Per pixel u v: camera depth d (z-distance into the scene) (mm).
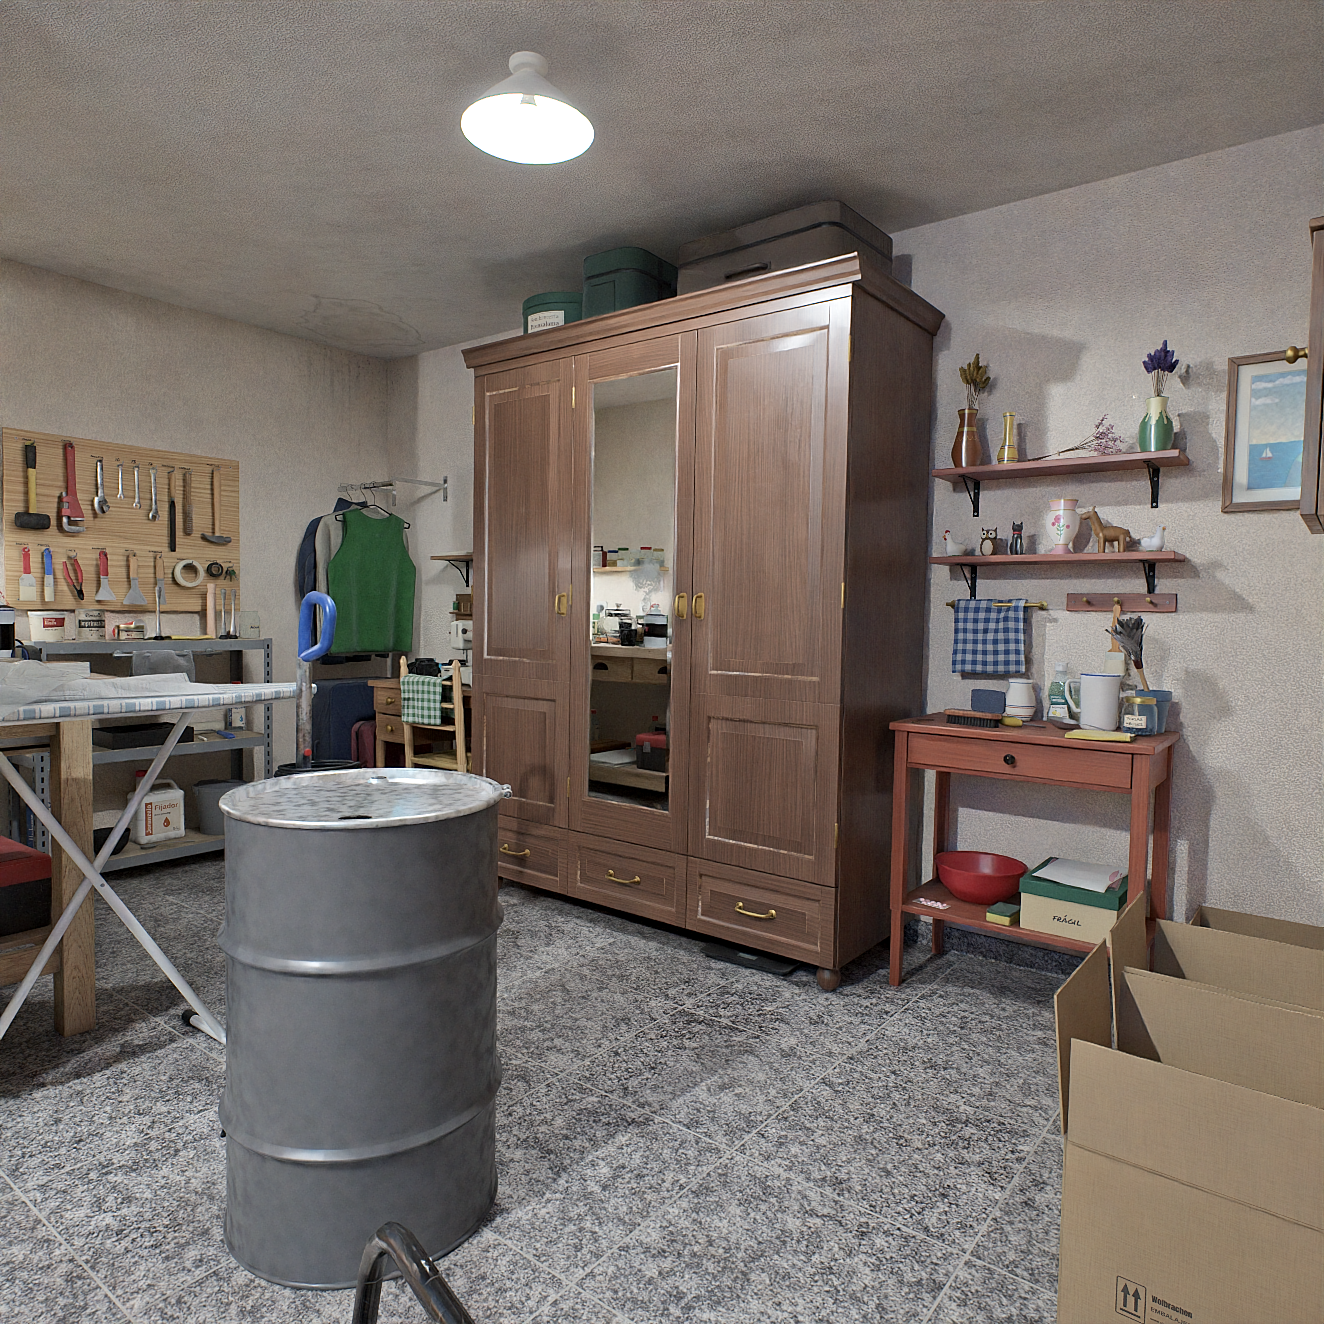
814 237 2562
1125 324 2546
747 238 2706
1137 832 2215
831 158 2477
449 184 2668
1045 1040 2293
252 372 4055
